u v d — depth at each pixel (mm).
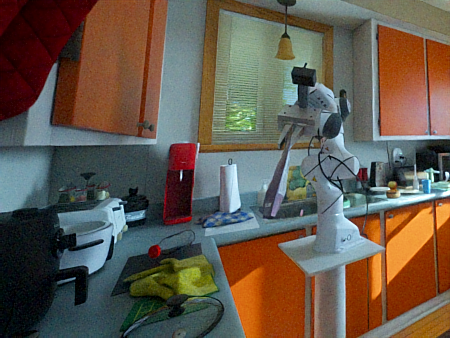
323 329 1038
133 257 1006
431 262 2015
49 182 1322
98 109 418
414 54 2496
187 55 1729
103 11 408
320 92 839
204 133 1718
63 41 279
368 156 2459
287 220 1451
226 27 1901
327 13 2181
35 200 1205
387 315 1742
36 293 609
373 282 1704
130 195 1413
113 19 463
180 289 726
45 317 667
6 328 563
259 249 1344
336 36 2407
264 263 1350
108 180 1451
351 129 2386
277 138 2107
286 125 753
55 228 665
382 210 1832
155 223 1440
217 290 762
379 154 2535
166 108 1634
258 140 2023
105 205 1071
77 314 676
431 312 1953
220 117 1920
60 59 330
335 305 1055
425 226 2022
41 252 622
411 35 2502
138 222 1395
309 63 2250
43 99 299
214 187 1732
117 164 1479
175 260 884
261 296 1325
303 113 792
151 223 1442
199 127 1706
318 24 2293
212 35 1810
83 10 290
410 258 1902
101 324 637
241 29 1971
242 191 1823
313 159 1138
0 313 554
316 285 1079
